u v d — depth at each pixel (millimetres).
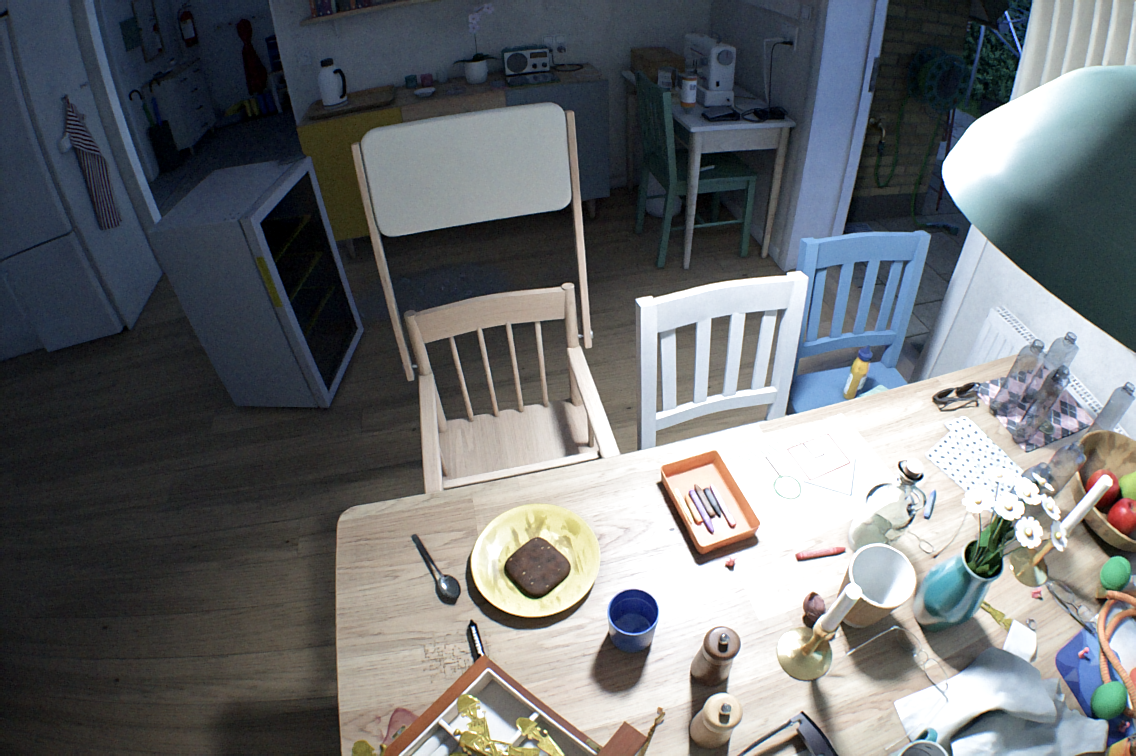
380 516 934
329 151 2502
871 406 1103
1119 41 788
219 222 1556
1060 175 259
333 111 2418
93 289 2281
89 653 1283
